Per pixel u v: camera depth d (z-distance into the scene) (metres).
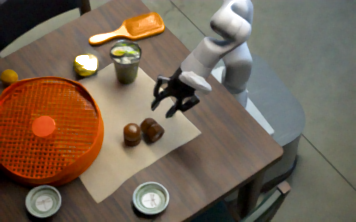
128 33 2.262
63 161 1.945
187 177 1.988
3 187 1.965
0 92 2.149
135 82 2.171
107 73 2.189
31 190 1.934
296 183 2.825
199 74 1.886
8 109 2.114
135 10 2.337
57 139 1.982
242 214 2.345
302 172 2.853
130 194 1.957
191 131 2.072
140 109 2.115
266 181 2.755
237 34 1.819
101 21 2.310
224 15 1.809
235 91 2.505
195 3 3.365
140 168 2.002
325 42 3.236
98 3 3.364
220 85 2.166
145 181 1.980
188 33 3.260
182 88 1.942
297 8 3.352
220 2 3.370
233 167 2.006
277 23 3.298
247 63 2.385
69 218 1.914
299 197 2.790
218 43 1.869
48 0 2.331
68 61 2.217
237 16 1.826
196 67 1.878
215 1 3.373
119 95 2.143
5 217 1.912
